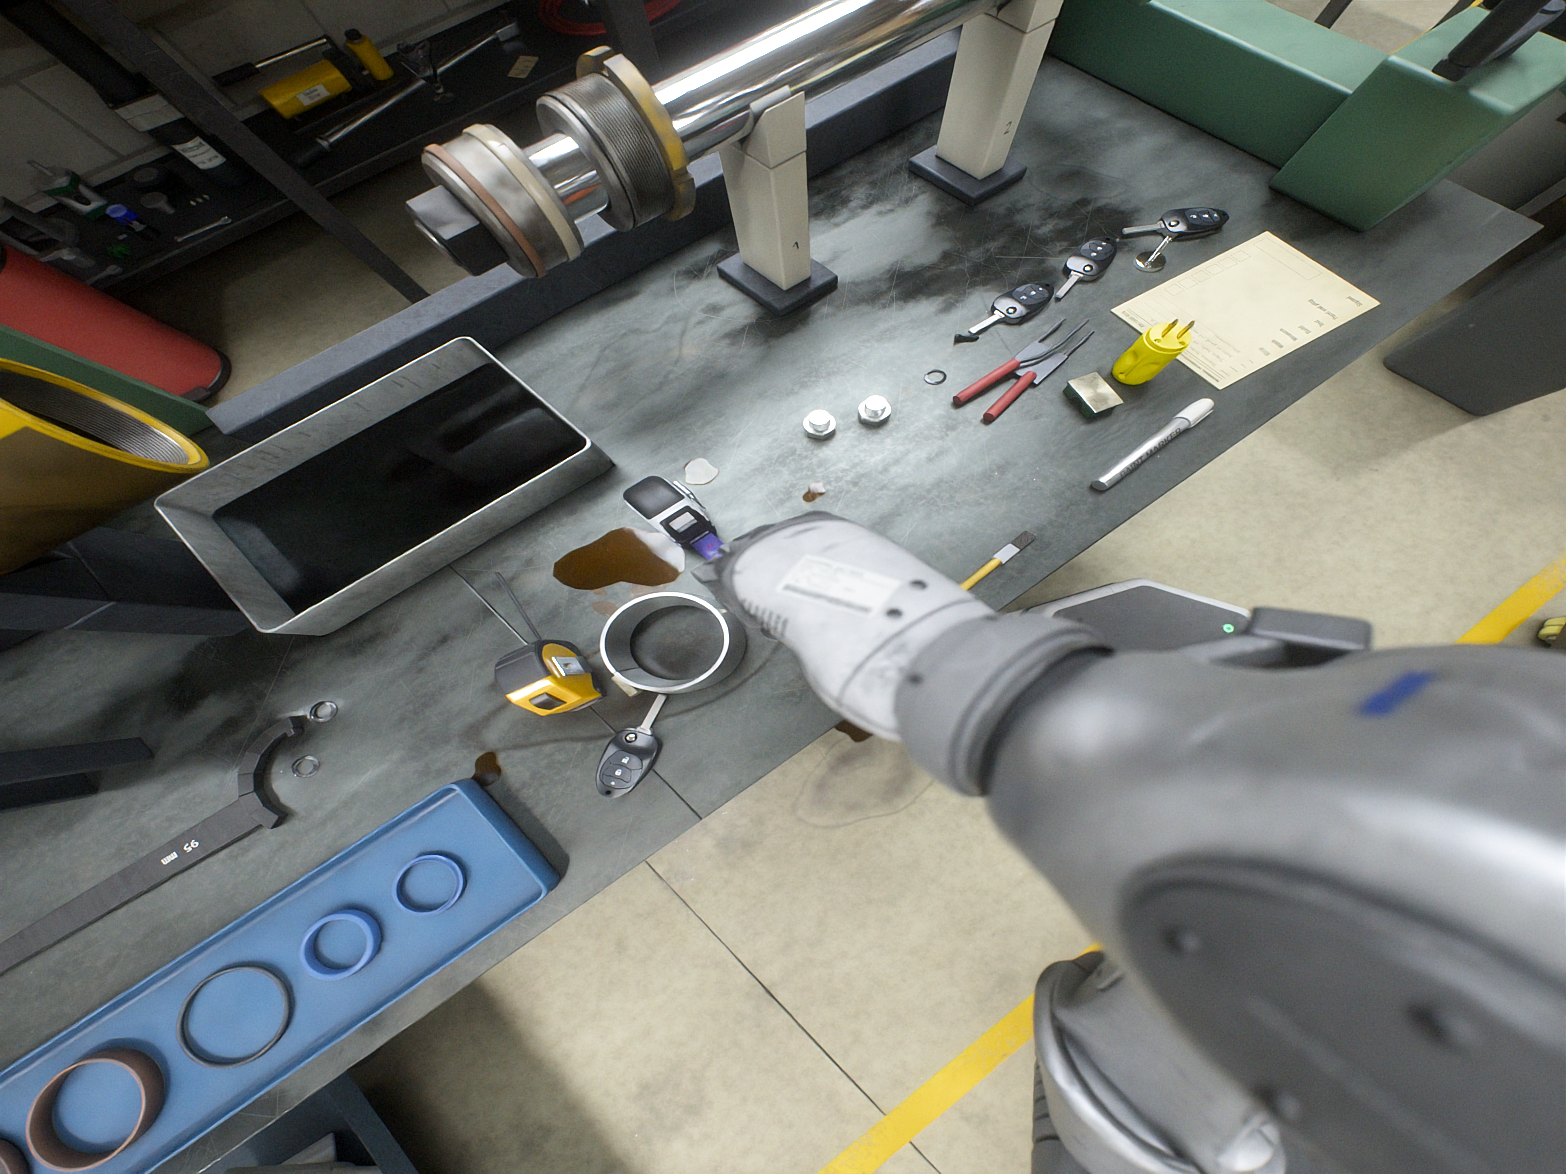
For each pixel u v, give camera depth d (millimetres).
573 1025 1013
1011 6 367
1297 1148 197
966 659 107
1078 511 410
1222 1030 61
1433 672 82
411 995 335
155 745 383
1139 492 413
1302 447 1296
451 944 339
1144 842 68
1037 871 88
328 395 417
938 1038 989
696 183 450
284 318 1503
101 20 811
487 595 406
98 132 1358
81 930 351
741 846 1090
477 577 411
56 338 1157
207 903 353
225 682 394
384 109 1406
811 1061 985
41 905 356
